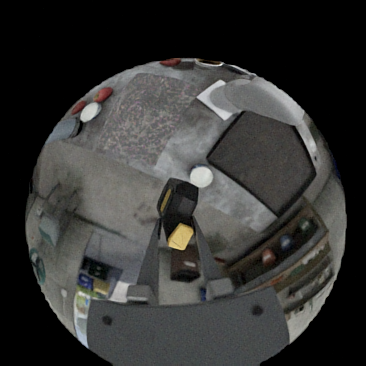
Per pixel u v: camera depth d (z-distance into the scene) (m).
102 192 1.397
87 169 1.150
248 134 0.373
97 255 2.371
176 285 1.975
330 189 1.277
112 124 0.310
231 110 0.271
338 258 0.769
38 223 0.970
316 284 1.163
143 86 0.228
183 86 0.248
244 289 2.010
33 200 0.888
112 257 2.423
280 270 1.578
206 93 0.266
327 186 1.369
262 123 0.332
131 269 2.811
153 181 1.390
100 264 2.656
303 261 1.419
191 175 0.478
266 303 0.055
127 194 1.467
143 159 0.424
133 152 0.400
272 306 0.052
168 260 2.224
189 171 0.479
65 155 0.923
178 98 0.282
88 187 1.312
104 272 2.653
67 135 0.220
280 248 2.272
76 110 0.168
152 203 1.593
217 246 2.344
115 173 1.260
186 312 0.058
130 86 0.214
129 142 0.372
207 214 1.787
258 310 0.051
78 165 1.081
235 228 2.038
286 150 0.398
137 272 2.929
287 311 1.466
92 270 2.482
